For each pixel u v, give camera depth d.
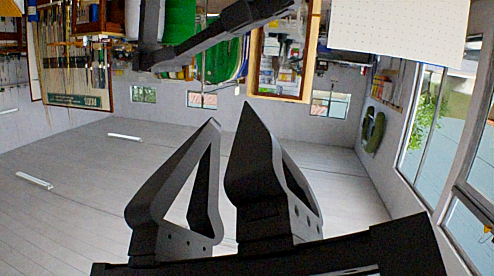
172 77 5.117
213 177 0.138
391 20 0.662
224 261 0.076
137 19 2.518
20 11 1.275
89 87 3.581
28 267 2.109
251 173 0.076
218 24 0.383
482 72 1.875
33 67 3.624
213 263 0.078
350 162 6.035
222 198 4.062
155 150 5.853
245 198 0.077
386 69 4.911
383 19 0.667
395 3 0.642
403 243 0.050
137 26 2.551
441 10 0.609
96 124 7.599
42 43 3.481
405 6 0.637
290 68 1.848
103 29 2.464
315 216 0.096
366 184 4.893
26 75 5.084
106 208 3.443
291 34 1.766
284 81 1.889
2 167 4.093
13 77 4.723
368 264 0.052
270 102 7.244
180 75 5.000
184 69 5.004
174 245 0.100
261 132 0.095
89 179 4.194
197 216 0.129
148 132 7.173
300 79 1.857
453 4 0.592
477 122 1.969
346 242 0.060
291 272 0.061
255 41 1.853
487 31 1.775
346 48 0.722
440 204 2.417
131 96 8.326
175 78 5.345
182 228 0.108
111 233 2.945
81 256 2.472
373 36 0.691
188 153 0.124
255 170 0.075
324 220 3.638
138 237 0.099
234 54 2.139
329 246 0.062
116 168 4.742
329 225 3.521
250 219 0.075
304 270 0.059
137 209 0.099
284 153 0.120
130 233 3.004
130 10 2.491
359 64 5.846
